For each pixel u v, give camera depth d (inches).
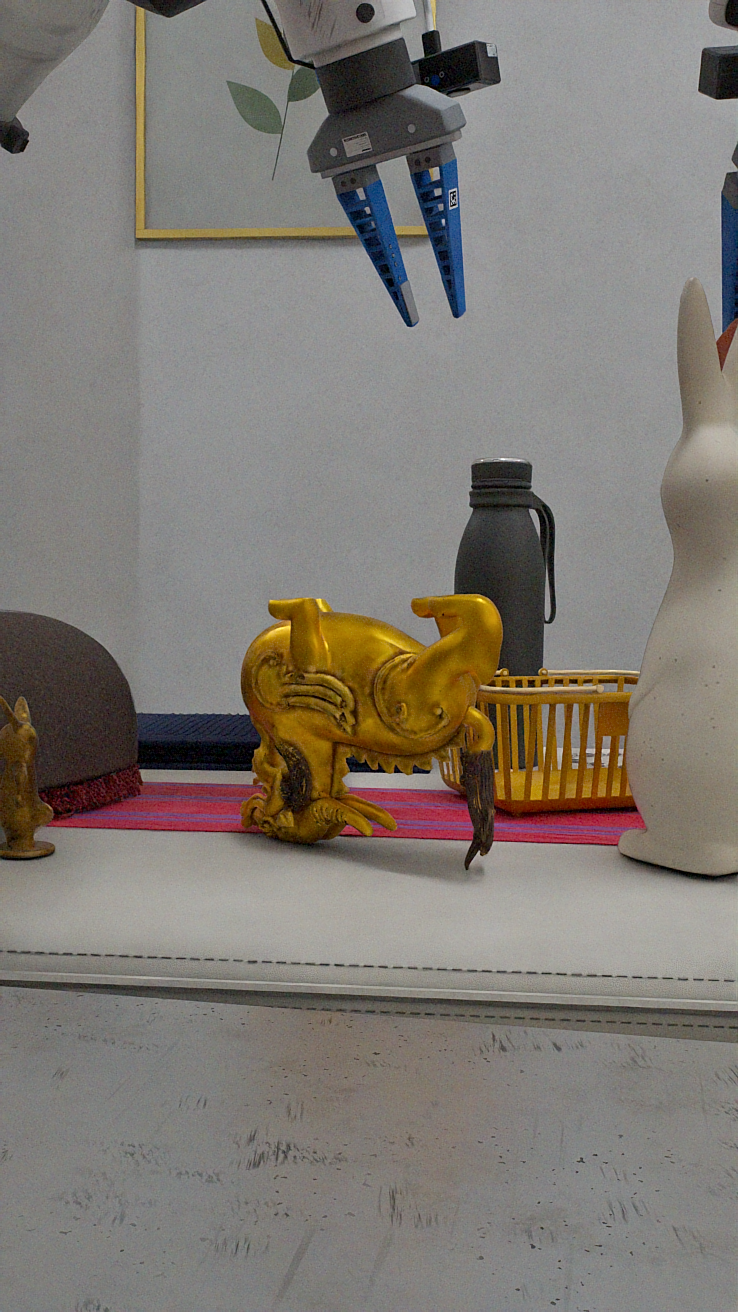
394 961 21.87
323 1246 12.82
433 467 84.63
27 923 22.89
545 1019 21.37
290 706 26.93
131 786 33.08
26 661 29.80
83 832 28.97
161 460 86.30
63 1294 11.90
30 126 85.70
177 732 42.05
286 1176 14.32
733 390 25.73
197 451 86.04
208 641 86.79
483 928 22.49
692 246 82.20
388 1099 16.48
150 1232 13.05
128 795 33.81
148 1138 15.24
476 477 39.87
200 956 22.15
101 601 87.31
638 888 24.67
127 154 85.21
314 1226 13.22
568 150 82.54
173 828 29.41
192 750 39.05
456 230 35.53
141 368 86.04
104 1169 14.43
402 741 25.80
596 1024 21.32
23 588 87.76
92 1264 12.43
